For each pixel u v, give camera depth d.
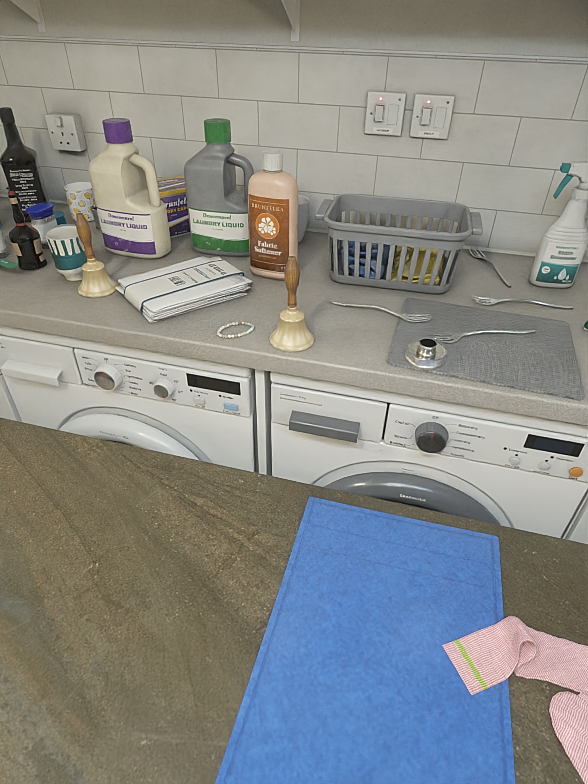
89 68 1.279
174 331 0.953
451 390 0.842
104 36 1.235
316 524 0.793
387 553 0.754
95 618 0.671
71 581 0.713
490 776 0.539
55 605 0.685
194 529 0.786
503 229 1.248
